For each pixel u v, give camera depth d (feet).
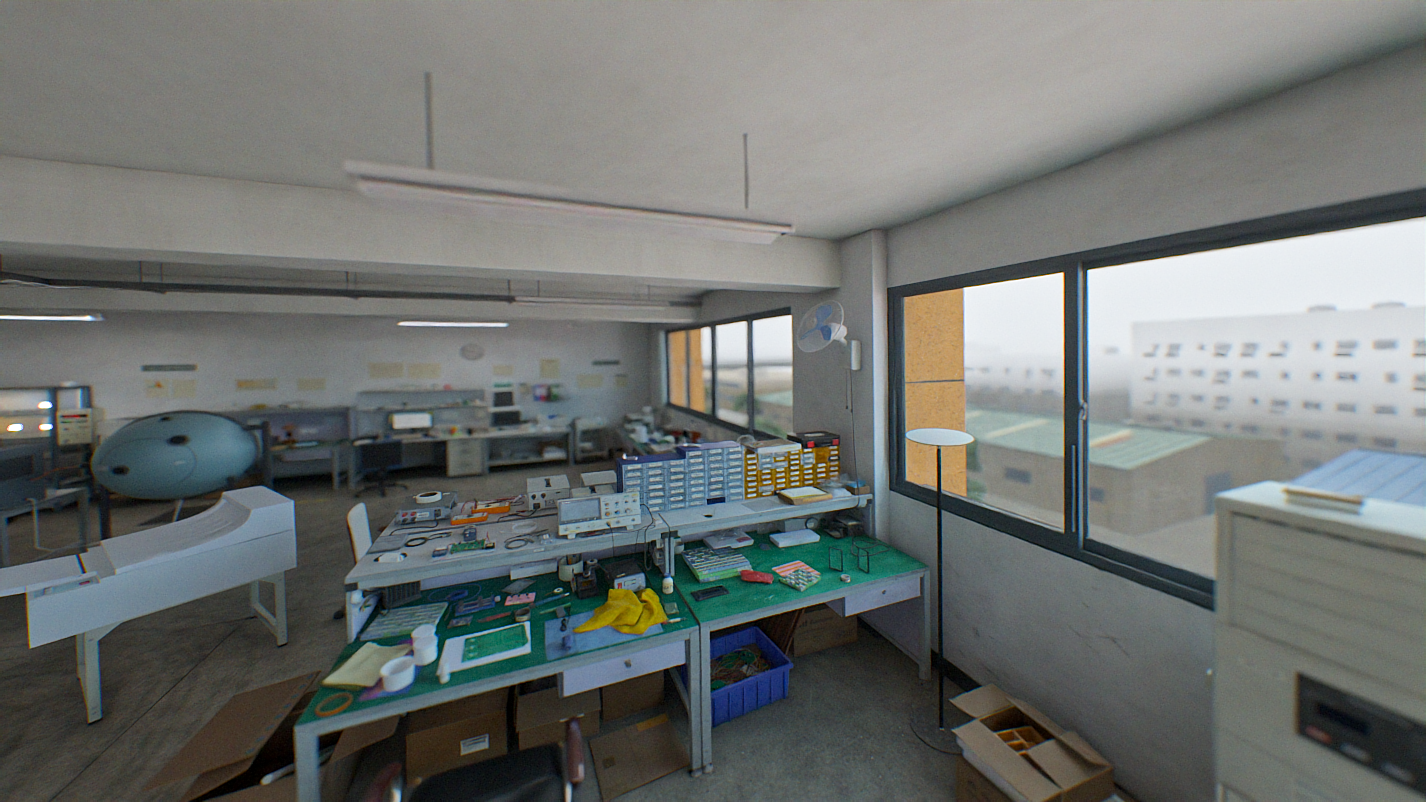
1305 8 3.178
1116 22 3.295
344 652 5.524
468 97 4.166
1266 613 3.654
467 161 5.535
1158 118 4.673
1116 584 5.497
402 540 6.730
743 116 4.550
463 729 6.105
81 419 16.832
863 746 6.421
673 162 5.625
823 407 10.324
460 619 6.150
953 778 5.926
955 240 7.452
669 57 3.633
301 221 6.258
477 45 3.470
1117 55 3.665
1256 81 4.042
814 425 10.670
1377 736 3.172
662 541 7.370
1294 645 3.523
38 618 6.590
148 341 18.574
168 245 5.760
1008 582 6.752
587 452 24.150
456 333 22.731
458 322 18.833
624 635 5.796
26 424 17.281
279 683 6.342
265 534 8.614
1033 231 6.301
